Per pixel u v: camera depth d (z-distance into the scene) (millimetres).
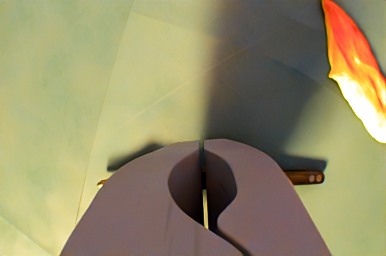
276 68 147
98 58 169
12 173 200
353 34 127
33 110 186
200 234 53
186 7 153
